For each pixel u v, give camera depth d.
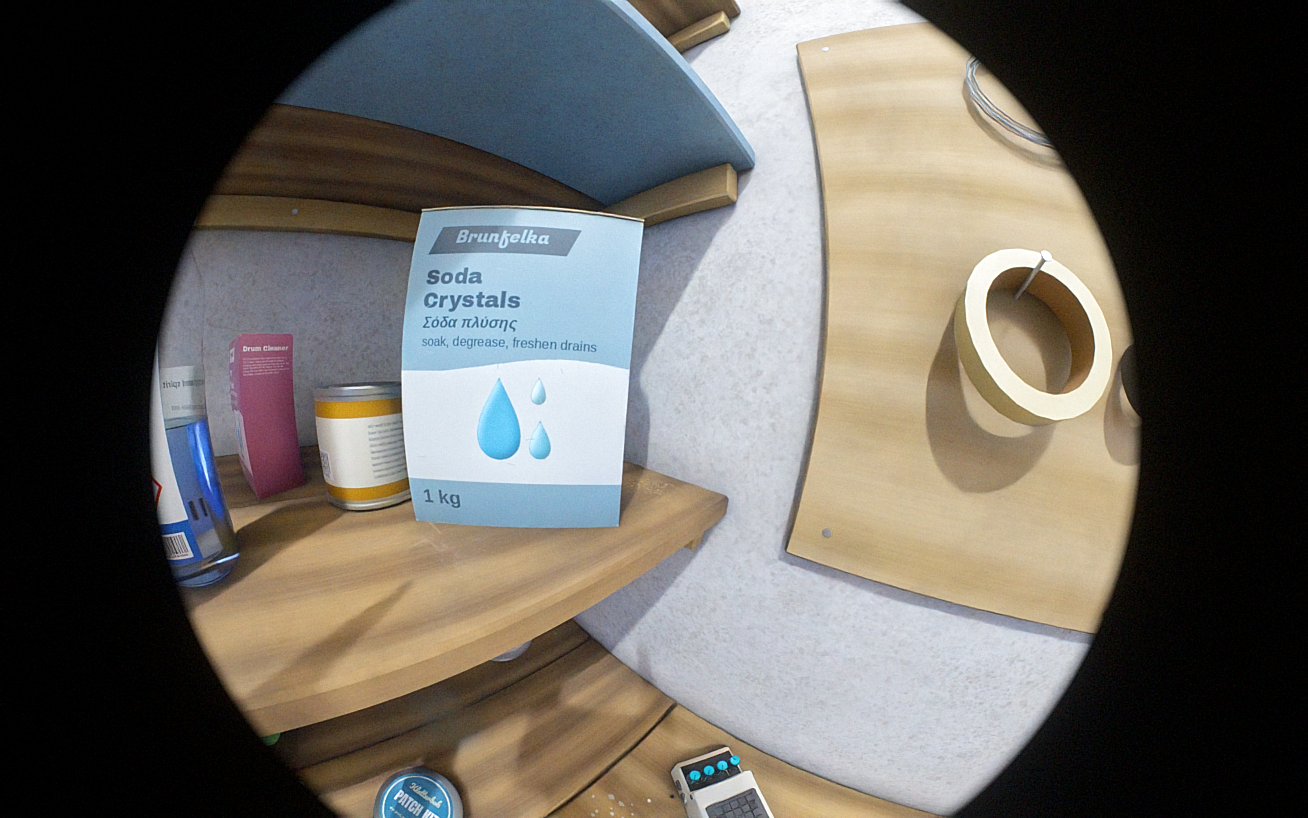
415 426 0.142
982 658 0.096
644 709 0.305
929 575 0.133
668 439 0.300
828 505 0.187
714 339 0.256
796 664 0.214
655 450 0.313
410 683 0.062
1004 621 0.091
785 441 0.222
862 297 0.158
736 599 0.259
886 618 0.163
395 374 0.312
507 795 0.147
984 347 0.086
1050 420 0.060
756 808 0.128
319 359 0.224
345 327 0.243
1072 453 0.062
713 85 0.200
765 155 0.191
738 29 0.152
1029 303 0.076
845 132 0.129
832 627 0.194
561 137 0.174
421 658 0.068
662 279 0.286
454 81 0.089
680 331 0.279
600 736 0.255
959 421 0.123
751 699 0.246
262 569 0.059
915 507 0.144
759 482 0.239
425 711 0.218
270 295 0.150
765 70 0.158
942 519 0.131
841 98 0.118
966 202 0.089
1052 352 0.069
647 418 0.317
